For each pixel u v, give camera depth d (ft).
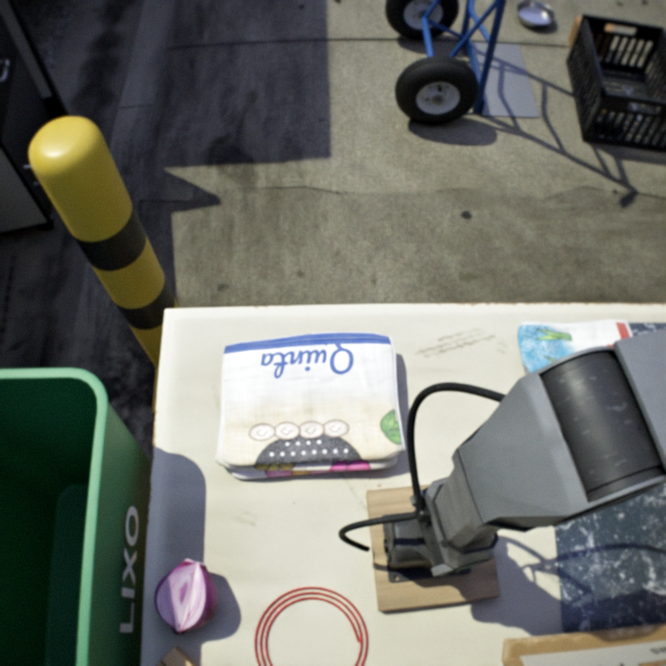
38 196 5.562
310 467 2.442
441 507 1.658
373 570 2.364
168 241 5.938
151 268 3.632
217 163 6.291
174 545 2.420
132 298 3.710
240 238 5.922
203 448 2.569
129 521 2.403
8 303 5.743
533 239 5.841
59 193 2.771
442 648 2.242
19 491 2.993
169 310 2.818
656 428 1.022
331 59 6.856
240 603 2.329
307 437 2.428
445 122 6.310
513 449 1.154
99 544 2.020
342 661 2.237
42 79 5.790
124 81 6.872
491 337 2.723
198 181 6.208
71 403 2.354
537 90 6.621
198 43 7.051
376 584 2.296
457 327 2.745
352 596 2.329
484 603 2.300
